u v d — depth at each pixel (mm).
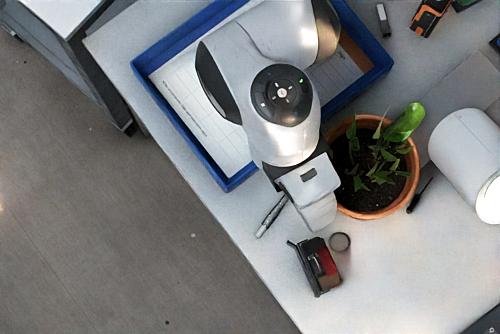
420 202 1374
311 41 1022
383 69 1353
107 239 2101
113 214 2111
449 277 1355
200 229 2106
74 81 1951
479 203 1234
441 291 1351
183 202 2117
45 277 2084
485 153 1231
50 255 2093
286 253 1359
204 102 1390
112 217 2109
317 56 1041
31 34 1956
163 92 1393
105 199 2116
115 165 2130
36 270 2087
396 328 1341
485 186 1215
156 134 1388
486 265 1358
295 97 953
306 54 1029
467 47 1416
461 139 1272
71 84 2163
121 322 2068
